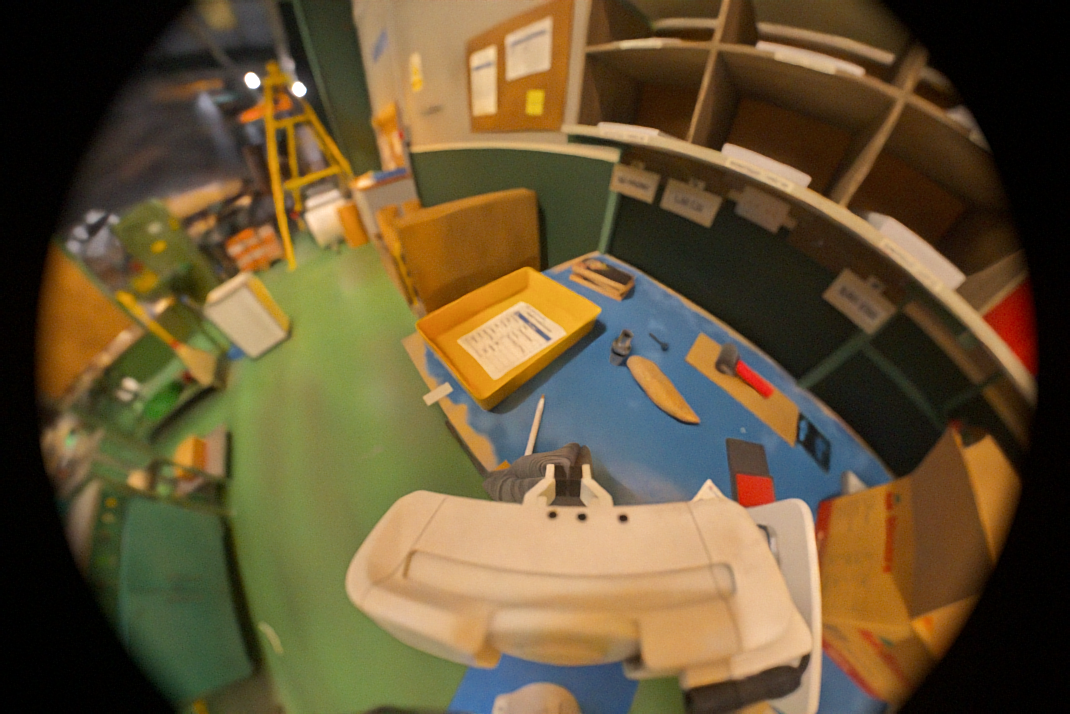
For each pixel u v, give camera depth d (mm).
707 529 81
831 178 213
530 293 638
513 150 866
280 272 2407
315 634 473
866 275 237
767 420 405
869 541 134
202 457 710
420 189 1838
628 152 514
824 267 335
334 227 2602
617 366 492
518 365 479
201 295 1665
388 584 62
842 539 180
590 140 434
